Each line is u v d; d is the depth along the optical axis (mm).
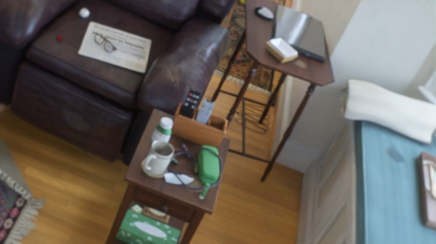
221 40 3142
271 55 2984
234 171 3413
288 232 3198
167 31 3252
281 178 3505
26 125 3121
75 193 2903
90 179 3003
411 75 3156
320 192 3202
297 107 3494
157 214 2725
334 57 3176
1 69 2905
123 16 3209
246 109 3888
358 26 3063
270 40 2982
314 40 3185
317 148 3492
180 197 2294
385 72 3173
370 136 2842
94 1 3224
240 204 3234
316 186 3294
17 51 2842
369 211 2429
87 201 2892
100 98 2837
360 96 2861
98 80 2780
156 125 2553
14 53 2847
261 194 3347
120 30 3100
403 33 3040
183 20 3240
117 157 2975
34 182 2862
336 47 3144
